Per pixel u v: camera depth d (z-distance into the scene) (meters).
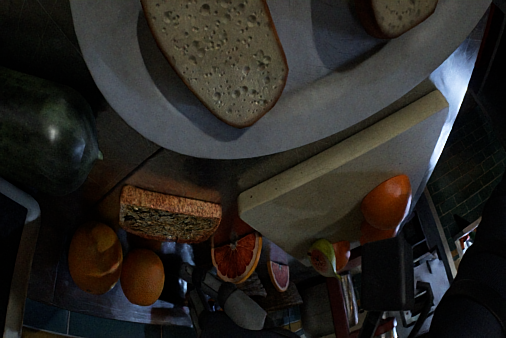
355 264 0.590
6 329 0.086
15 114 0.067
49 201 0.181
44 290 0.187
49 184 0.083
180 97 0.114
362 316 1.675
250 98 0.102
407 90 0.120
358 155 0.168
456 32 0.088
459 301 0.092
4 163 0.067
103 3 0.066
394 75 0.114
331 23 0.095
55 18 0.073
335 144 0.183
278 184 0.197
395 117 0.159
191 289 0.206
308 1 0.087
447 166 1.672
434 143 0.175
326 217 0.255
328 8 0.090
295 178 0.190
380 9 0.074
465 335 0.074
